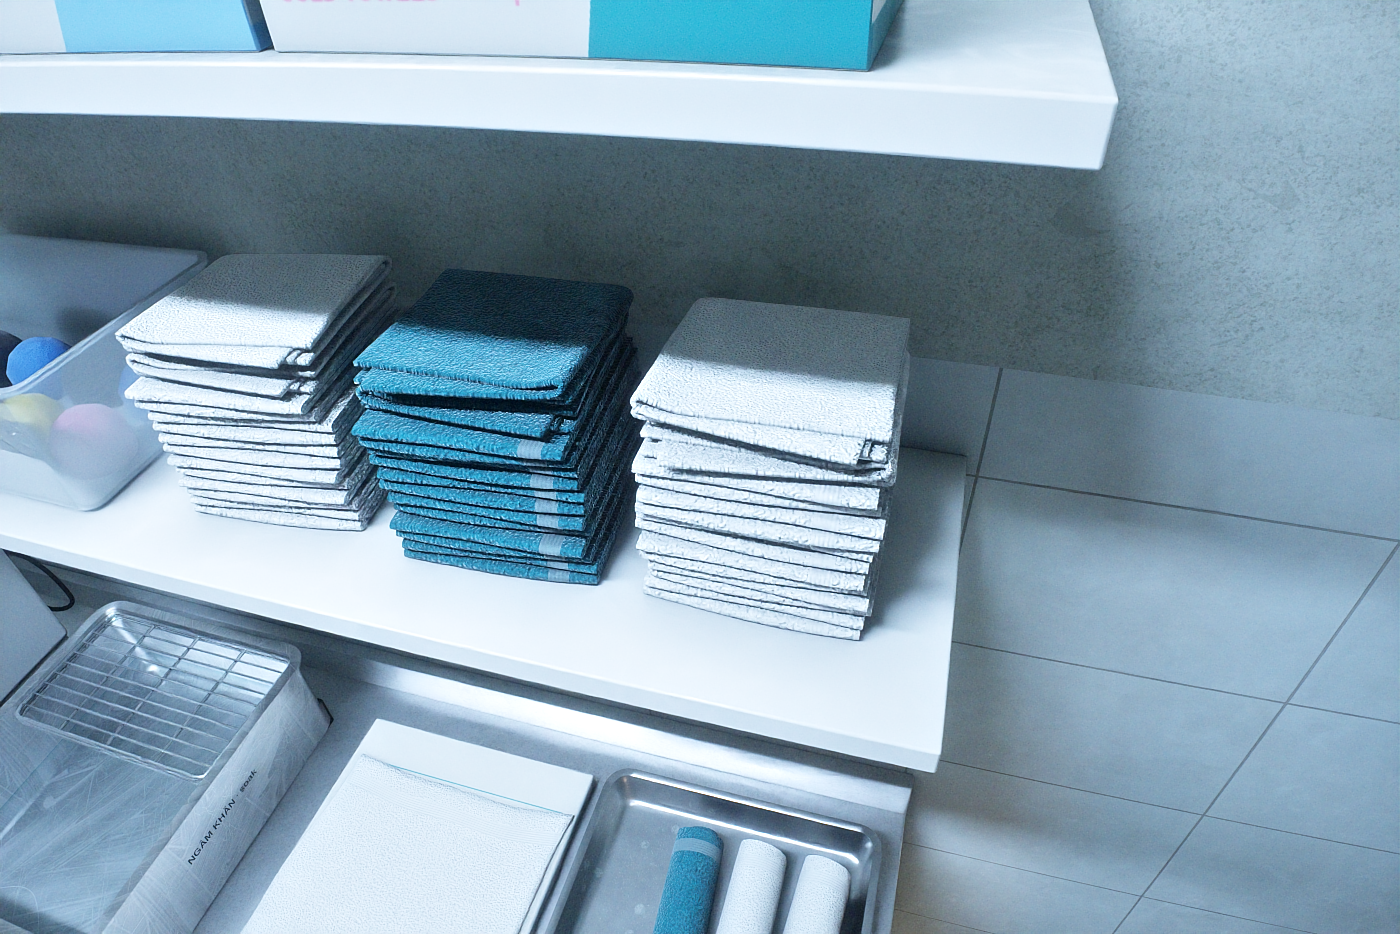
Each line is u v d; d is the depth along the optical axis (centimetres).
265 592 56.3
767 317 51.5
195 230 71.5
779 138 26.6
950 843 101.3
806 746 96.1
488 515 53.4
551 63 27.6
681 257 60.1
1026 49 27.0
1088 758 83.4
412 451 50.5
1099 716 78.9
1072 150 24.4
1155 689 74.5
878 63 26.2
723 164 54.8
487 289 55.7
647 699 50.1
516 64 27.7
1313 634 65.6
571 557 54.1
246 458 56.7
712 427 44.1
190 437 56.9
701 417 44.7
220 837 91.0
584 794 98.2
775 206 55.7
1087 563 67.5
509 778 100.0
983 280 54.8
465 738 106.3
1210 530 62.1
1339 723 70.9
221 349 52.1
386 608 54.8
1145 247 50.5
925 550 56.8
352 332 57.8
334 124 60.9
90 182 71.3
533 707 104.4
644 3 26.0
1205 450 58.0
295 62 29.7
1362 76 41.6
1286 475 57.4
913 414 63.1
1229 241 48.8
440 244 65.3
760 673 49.9
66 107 33.7
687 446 46.0
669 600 54.1
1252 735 74.8
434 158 60.5
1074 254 52.0
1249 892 91.0
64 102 33.6
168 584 58.6
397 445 50.6
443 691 108.5
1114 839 91.3
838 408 44.4
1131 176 48.1
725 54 26.3
